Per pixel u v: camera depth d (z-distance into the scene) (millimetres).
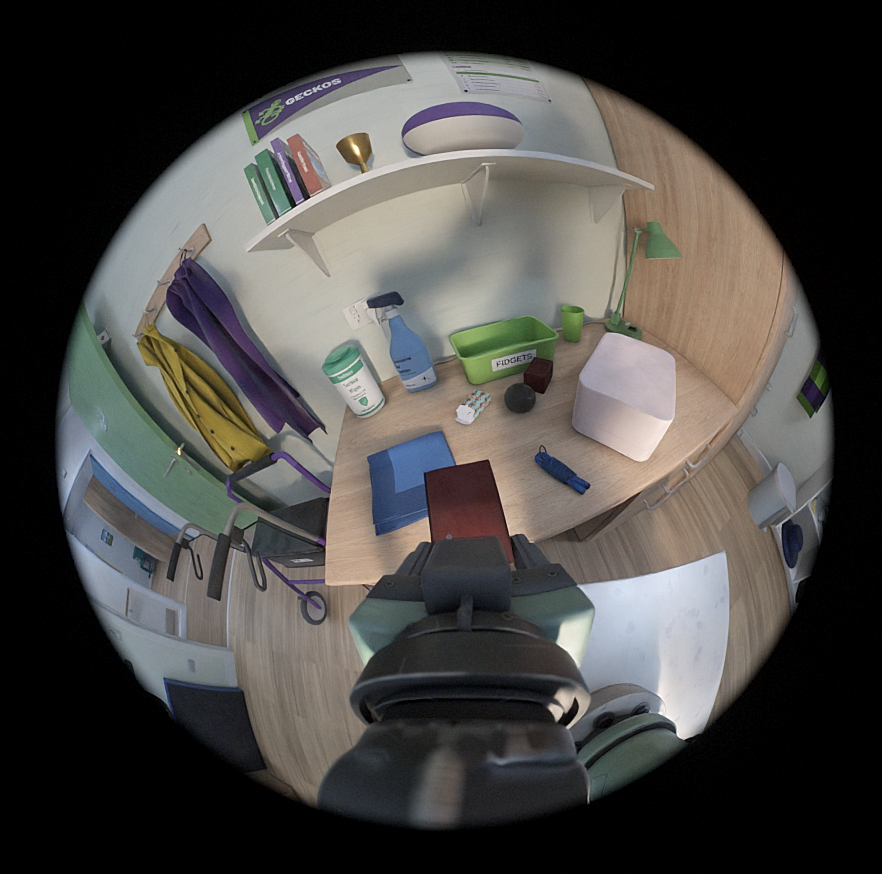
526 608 51
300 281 426
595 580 707
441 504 144
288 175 128
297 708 435
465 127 114
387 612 55
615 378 298
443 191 326
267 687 502
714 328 252
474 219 395
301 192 172
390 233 398
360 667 669
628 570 668
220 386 523
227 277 316
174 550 280
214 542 1455
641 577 178
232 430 562
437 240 435
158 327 258
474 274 523
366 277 476
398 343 503
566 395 456
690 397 331
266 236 197
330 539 386
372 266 457
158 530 1307
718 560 120
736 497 508
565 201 336
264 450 694
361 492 442
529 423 436
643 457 290
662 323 457
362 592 952
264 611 916
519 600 56
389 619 51
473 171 234
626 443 302
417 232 409
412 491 397
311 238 340
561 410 433
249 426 693
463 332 600
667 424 223
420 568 106
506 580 51
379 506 393
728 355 235
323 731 343
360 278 474
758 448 458
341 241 381
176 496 668
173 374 332
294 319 500
